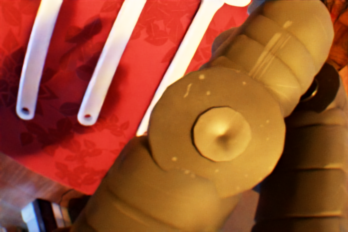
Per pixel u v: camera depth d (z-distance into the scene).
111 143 0.240
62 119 0.205
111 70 0.211
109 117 0.231
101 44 0.209
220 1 0.245
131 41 0.223
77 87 0.206
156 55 0.239
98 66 0.205
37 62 0.175
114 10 0.207
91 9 0.197
